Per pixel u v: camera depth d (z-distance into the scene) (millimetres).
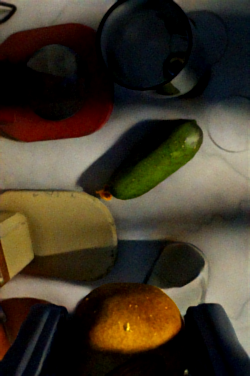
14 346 71
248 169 349
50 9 364
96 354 72
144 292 84
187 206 390
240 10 296
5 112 381
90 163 416
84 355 74
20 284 544
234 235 380
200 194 379
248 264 386
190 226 397
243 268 390
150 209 408
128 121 380
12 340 617
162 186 393
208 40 317
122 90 369
